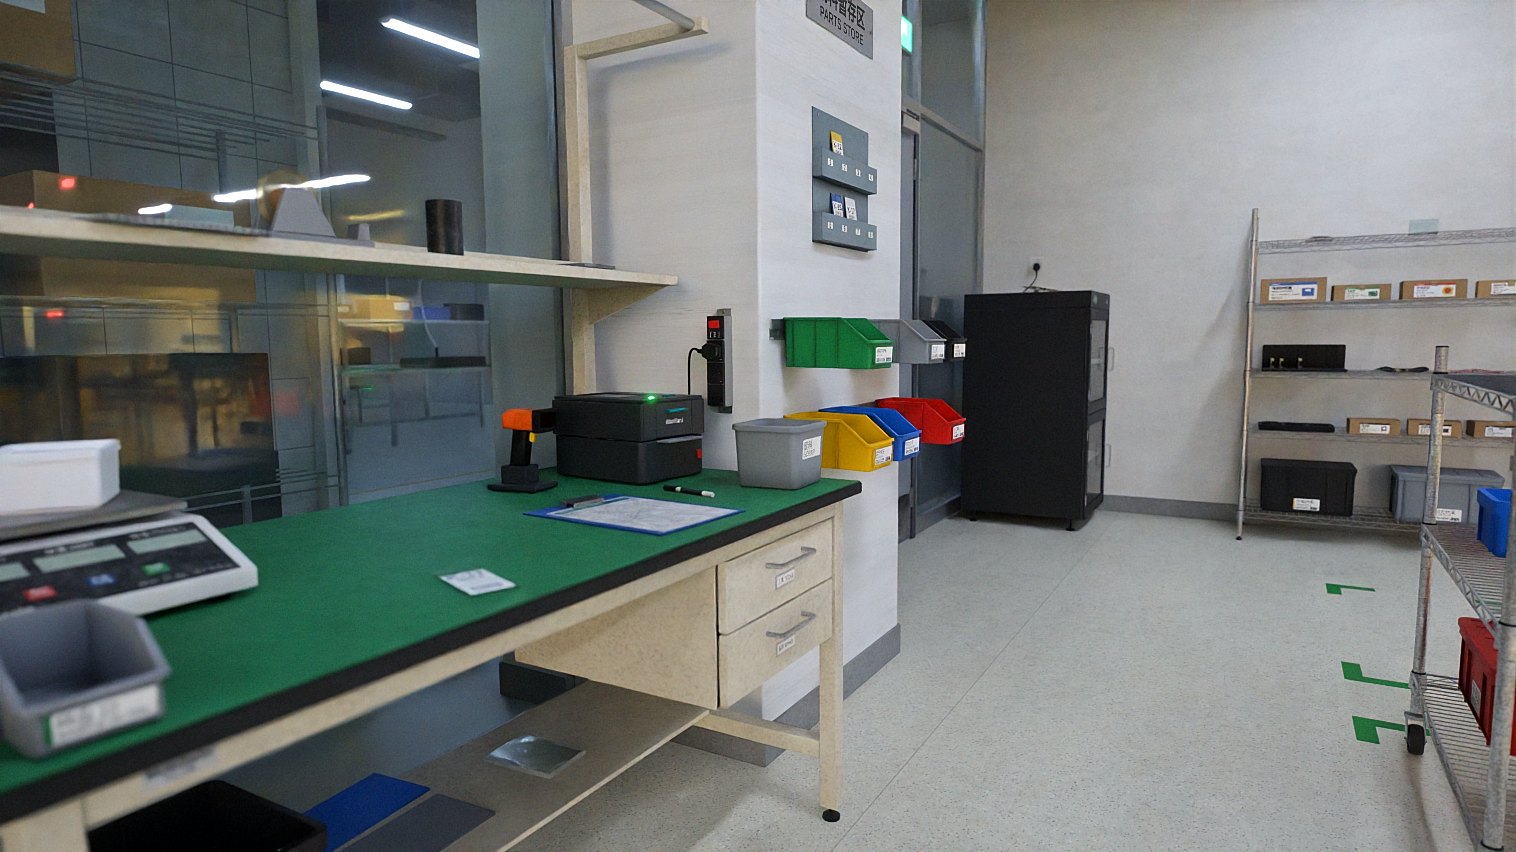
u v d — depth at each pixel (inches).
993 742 90.31
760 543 61.98
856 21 95.98
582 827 75.37
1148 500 202.31
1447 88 168.64
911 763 86.05
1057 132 205.17
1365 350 179.15
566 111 83.03
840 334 81.06
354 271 60.36
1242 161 186.92
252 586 43.84
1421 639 86.27
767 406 83.15
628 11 85.46
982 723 94.74
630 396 76.23
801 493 68.25
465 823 62.15
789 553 66.26
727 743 87.42
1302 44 179.63
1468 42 166.44
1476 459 171.76
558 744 73.45
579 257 83.92
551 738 75.48
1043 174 207.64
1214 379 193.52
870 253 102.47
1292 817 75.82
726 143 81.31
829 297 93.61
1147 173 196.38
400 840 60.12
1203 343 193.95
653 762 86.78
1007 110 210.42
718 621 60.06
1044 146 206.93
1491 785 57.11
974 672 109.07
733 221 81.72
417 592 42.51
